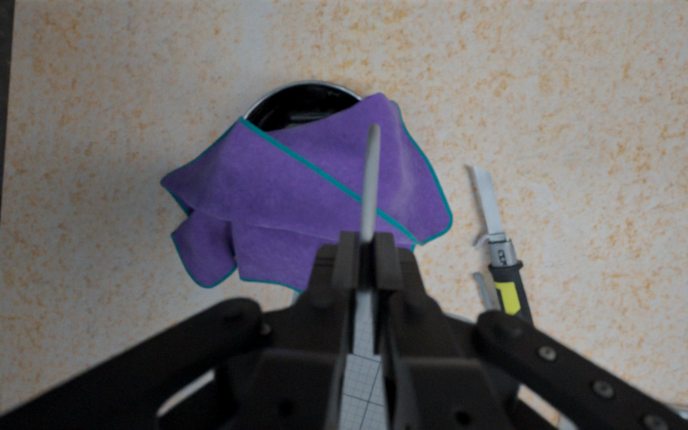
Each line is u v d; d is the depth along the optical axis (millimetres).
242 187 292
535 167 352
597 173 349
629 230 351
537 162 352
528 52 345
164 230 381
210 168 315
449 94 352
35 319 399
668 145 343
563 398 53
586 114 345
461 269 364
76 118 379
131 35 369
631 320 357
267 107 314
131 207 382
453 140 355
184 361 56
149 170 378
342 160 301
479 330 66
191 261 370
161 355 57
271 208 296
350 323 84
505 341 63
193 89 368
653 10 335
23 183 388
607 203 350
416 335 64
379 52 354
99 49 372
